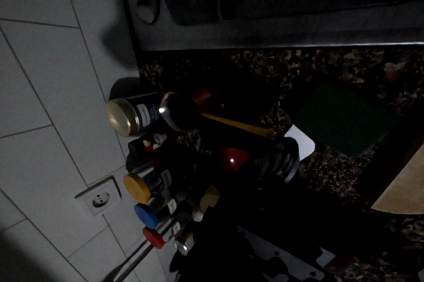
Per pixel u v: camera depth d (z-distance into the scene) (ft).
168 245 2.431
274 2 1.092
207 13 1.204
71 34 0.905
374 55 0.596
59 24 0.856
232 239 0.293
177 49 1.009
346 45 0.614
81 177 1.151
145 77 1.287
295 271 0.275
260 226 0.319
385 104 0.637
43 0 0.788
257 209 1.275
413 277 1.264
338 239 0.858
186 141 1.366
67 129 1.007
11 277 0.973
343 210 0.913
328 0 0.960
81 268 1.341
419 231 0.764
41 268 1.095
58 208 1.083
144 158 1.587
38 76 0.843
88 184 1.205
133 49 1.214
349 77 0.657
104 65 1.082
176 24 0.944
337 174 0.845
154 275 2.329
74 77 0.967
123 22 1.108
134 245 1.805
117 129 1.113
